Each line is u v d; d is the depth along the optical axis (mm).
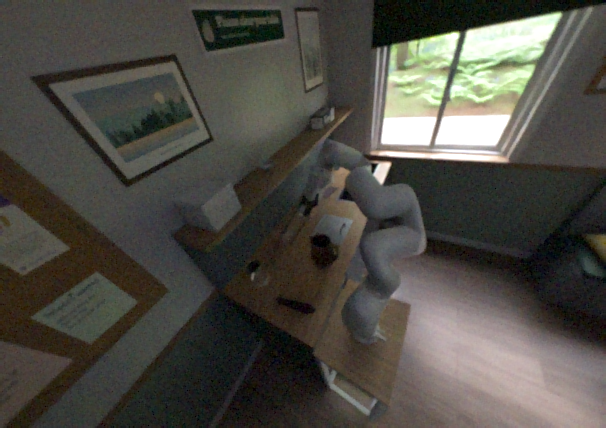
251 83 1010
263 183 993
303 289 1022
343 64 1579
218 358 1232
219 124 903
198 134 823
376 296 570
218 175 956
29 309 524
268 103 1145
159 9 634
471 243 2012
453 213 1907
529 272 1747
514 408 1187
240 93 965
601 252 1280
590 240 1351
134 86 617
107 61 560
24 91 457
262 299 1020
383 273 478
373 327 759
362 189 522
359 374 769
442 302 1691
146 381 857
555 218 1538
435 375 1357
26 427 562
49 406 594
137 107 634
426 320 1612
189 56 737
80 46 513
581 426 1097
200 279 994
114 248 650
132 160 652
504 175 1524
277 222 1438
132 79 609
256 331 1475
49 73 479
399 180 1961
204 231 785
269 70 1097
